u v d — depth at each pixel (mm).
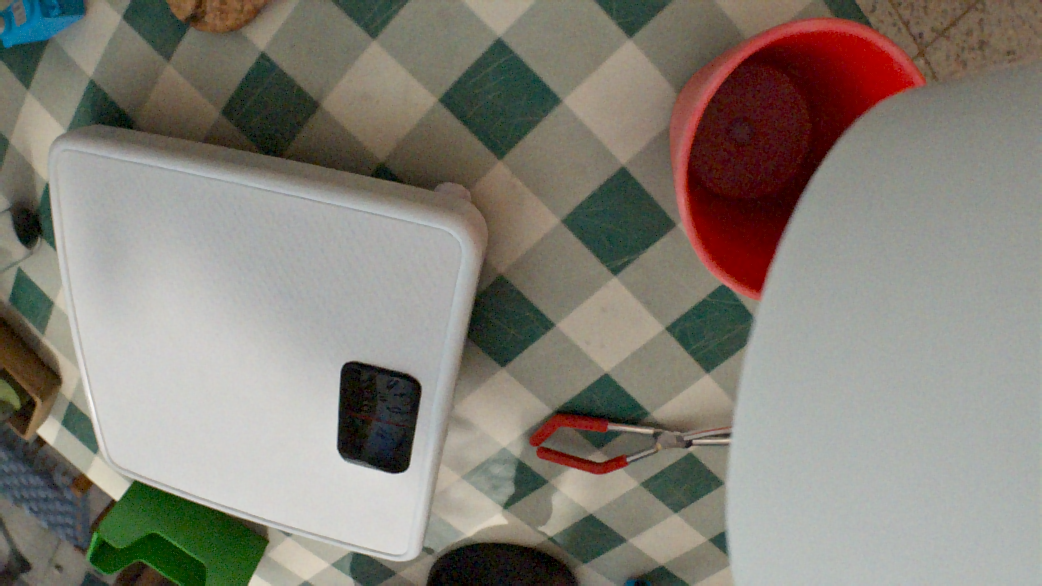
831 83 217
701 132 261
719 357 327
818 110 243
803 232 68
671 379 336
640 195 286
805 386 60
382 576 448
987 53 847
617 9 244
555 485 381
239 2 234
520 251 304
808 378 60
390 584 452
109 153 243
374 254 263
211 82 268
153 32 255
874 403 50
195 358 300
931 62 874
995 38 830
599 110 267
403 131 277
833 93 222
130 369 309
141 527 363
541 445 365
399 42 257
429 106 271
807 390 59
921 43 861
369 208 251
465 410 356
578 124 271
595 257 303
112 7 248
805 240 67
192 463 343
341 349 289
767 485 64
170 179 250
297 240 262
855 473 51
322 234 260
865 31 156
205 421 323
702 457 363
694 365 330
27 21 214
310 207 254
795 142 259
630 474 373
